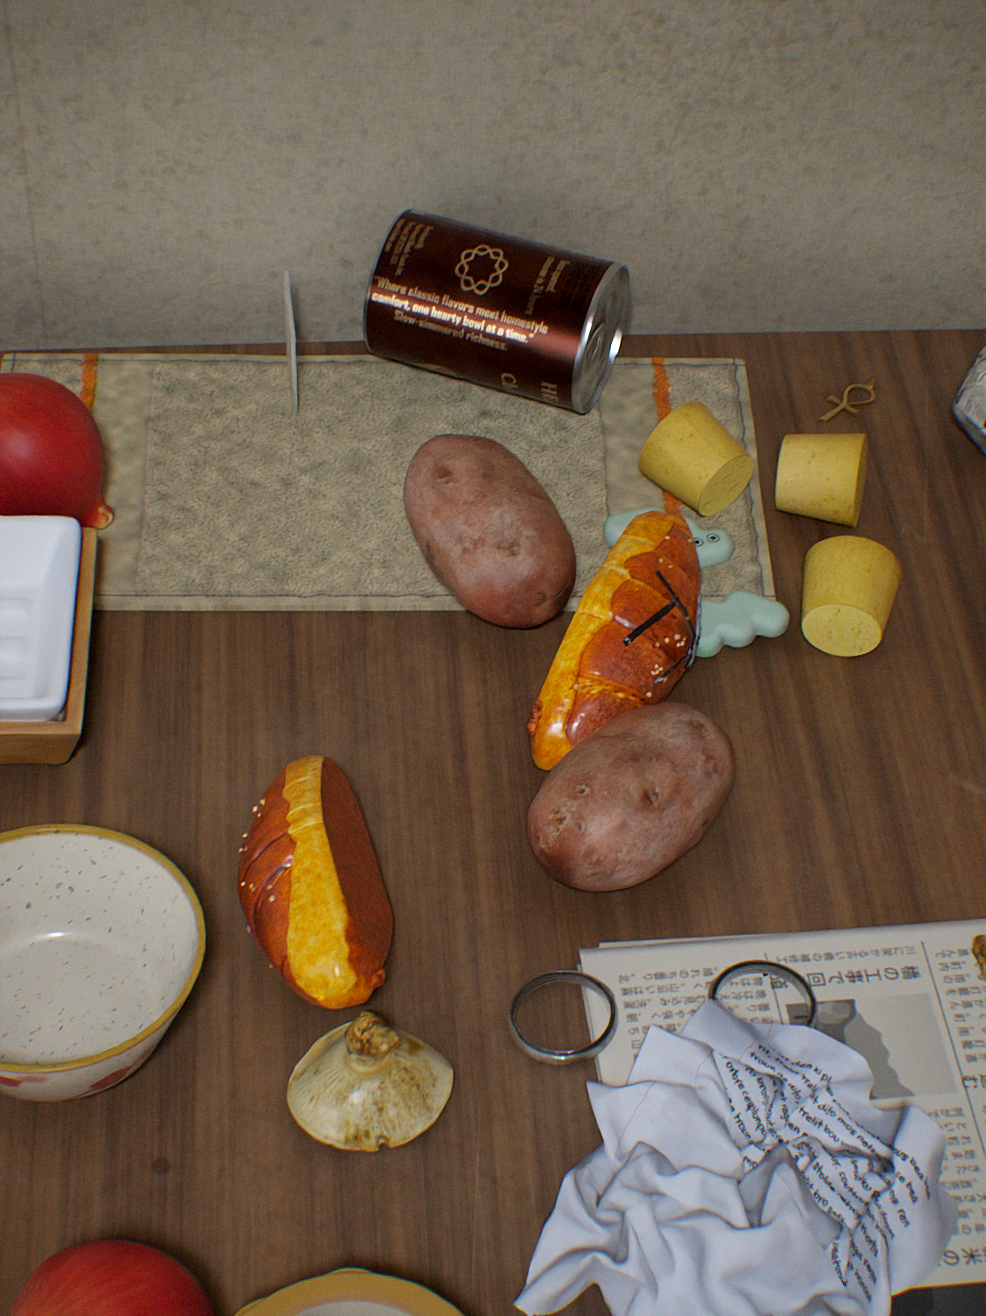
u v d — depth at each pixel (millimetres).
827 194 1319
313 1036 1020
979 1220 965
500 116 1271
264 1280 942
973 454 1280
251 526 1222
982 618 1197
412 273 1252
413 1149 984
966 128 1296
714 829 1102
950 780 1125
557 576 1149
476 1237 957
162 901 1008
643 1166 937
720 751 1074
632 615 1112
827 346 1337
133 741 1128
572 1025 1027
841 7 1241
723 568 1211
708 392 1302
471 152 1285
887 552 1169
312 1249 952
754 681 1165
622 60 1253
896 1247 940
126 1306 853
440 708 1147
